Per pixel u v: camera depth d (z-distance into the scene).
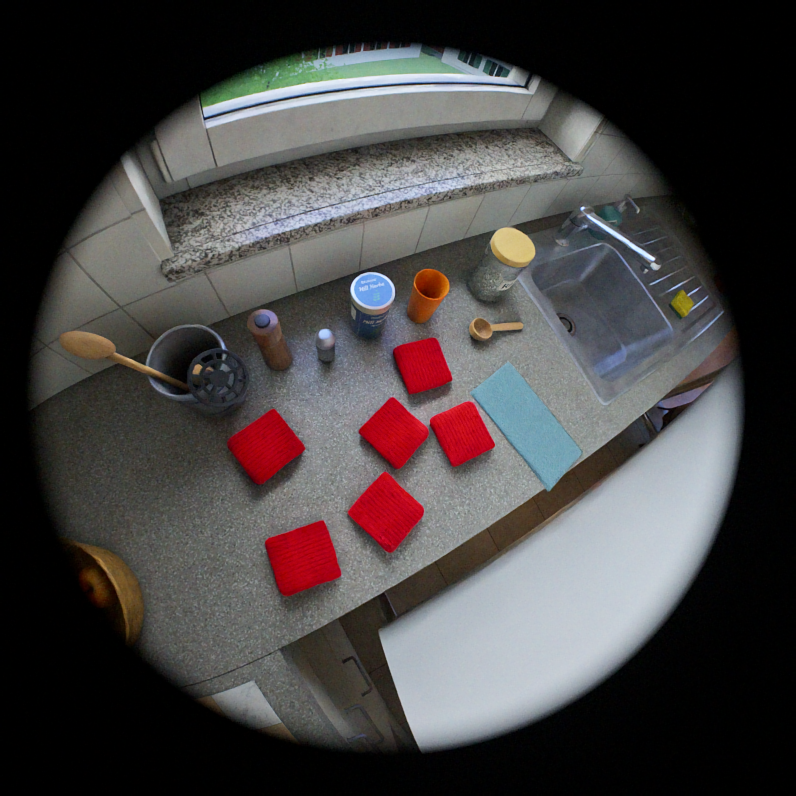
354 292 0.548
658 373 0.758
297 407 0.595
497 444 0.632
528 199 0.740
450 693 0.341
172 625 0.453
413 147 0.586
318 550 0.499
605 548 0.483
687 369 0.784
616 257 0.882
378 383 0.633
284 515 0.536
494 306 0.733
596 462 1.657
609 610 0.342
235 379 0.392
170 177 0.424
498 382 0.670
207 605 0.473
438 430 0.588
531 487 0.615
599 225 0.707
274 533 0.525
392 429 0.575
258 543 0.516
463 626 0.481
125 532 0.484
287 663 0.469
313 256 0.590
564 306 0.989
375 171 0.547
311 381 0.614
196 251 0.445
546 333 0.733
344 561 0.528
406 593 1.334
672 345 0.796
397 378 0.642
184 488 0.523
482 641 0.419
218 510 0.521
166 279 0.441
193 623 0.461
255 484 0.543
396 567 0.537
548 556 0.564
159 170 0.406
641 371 0.746
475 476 0.606
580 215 0.733
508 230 0.614
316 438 0.583
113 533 0.479
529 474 0.623
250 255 0.517
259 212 0.482
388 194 0.533
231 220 0.470
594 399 0.700
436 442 0.614
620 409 0.704
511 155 0.630
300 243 0.543
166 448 0.537
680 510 0.445
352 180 0.532
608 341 0.977
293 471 0.560
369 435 0.567
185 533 0.501
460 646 0.432
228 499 0.529
